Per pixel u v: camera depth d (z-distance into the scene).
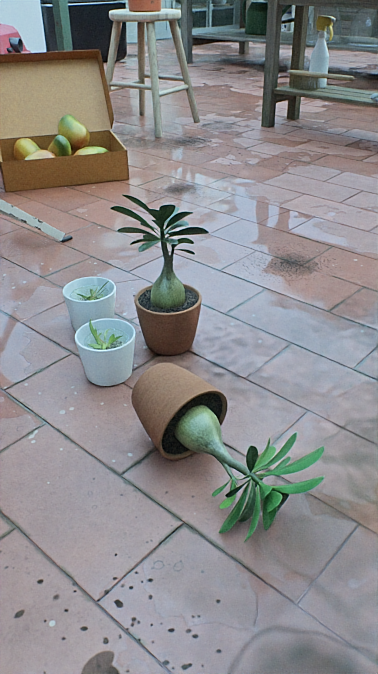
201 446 0.751
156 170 1.974
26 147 1.912
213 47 5.019
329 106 2.864
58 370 0.997
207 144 2.259
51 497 0.758
